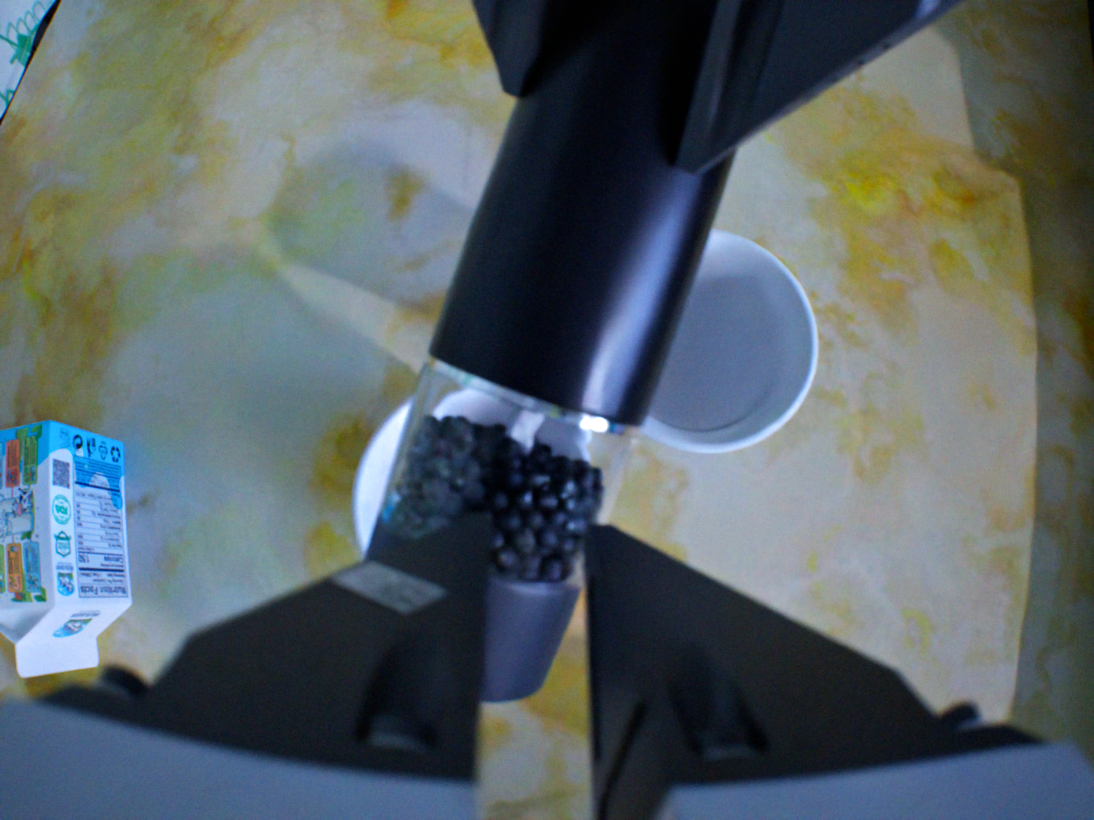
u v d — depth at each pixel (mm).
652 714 61
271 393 314
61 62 389
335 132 342
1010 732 54
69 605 249
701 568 280
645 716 63
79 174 360
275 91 354
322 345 316
